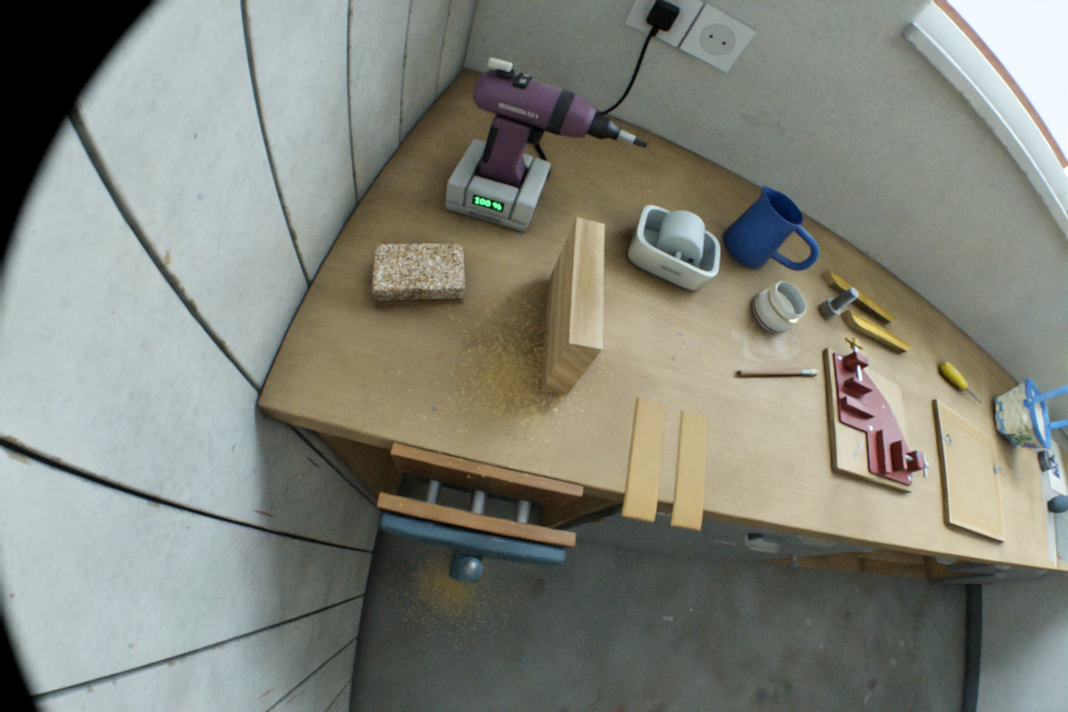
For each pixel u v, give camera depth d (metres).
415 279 0.365
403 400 0.360
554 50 0.490
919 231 0.699
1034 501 0.906
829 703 1.499
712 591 1.434
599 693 1.188
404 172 0.421
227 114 0.141
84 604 0.108
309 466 0.479
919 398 0.711
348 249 0.372
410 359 0.372
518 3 0.414
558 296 0.392
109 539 0.134
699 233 0.479
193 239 0.163
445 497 1.182
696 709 1.286
